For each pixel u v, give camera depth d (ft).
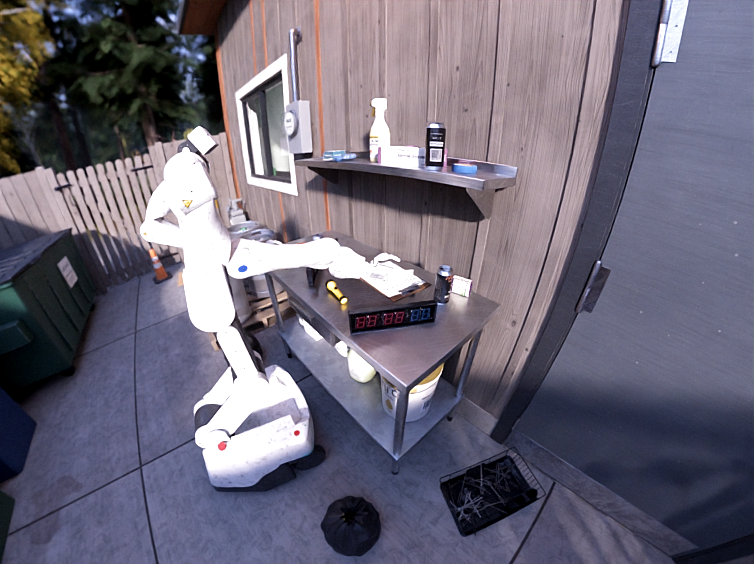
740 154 1.146
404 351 2.763
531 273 3.080
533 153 2.512
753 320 1.350
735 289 1.426
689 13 1.009
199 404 3.541
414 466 4.227
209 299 2.476
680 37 1.125
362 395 4.590
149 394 5.153
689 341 1.829
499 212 3.120
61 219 7.022
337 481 3.980
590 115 1.913
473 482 3.826
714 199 1.391
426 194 3.858
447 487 3.855
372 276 3.154
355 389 4.705
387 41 3.168
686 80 1.233
